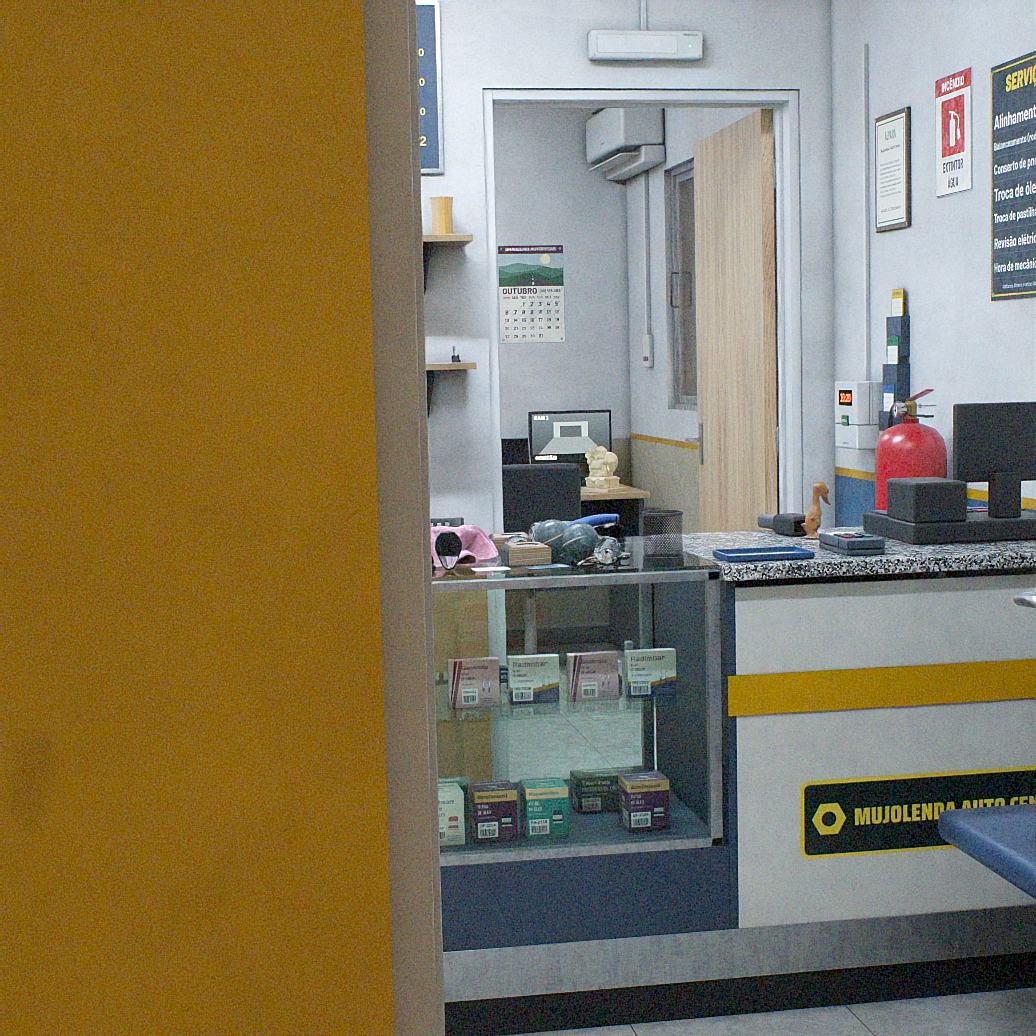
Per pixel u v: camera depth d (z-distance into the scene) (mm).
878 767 3478
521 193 7895
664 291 7356
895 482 3731
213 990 945
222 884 940
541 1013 3438
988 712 3508
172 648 925
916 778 3494
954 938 3536
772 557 3424
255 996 949
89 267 900
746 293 5643
